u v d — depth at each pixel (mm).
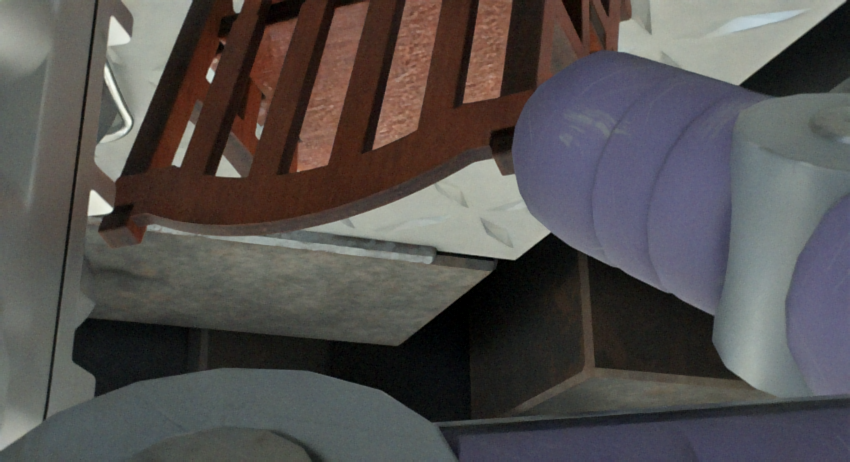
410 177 182
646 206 101
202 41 235
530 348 559
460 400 619
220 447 51
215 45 239
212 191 198
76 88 150
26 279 133
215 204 196
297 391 56
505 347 585
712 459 51
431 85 195
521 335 570
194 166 205
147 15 295
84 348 559
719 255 96
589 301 516
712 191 95
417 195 400
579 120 107
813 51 364
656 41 310
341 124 197
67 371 140
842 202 84
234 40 228
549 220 112
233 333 547
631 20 301
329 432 53
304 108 208
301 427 53
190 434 52
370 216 416
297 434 53
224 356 542
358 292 485
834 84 360
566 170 107
